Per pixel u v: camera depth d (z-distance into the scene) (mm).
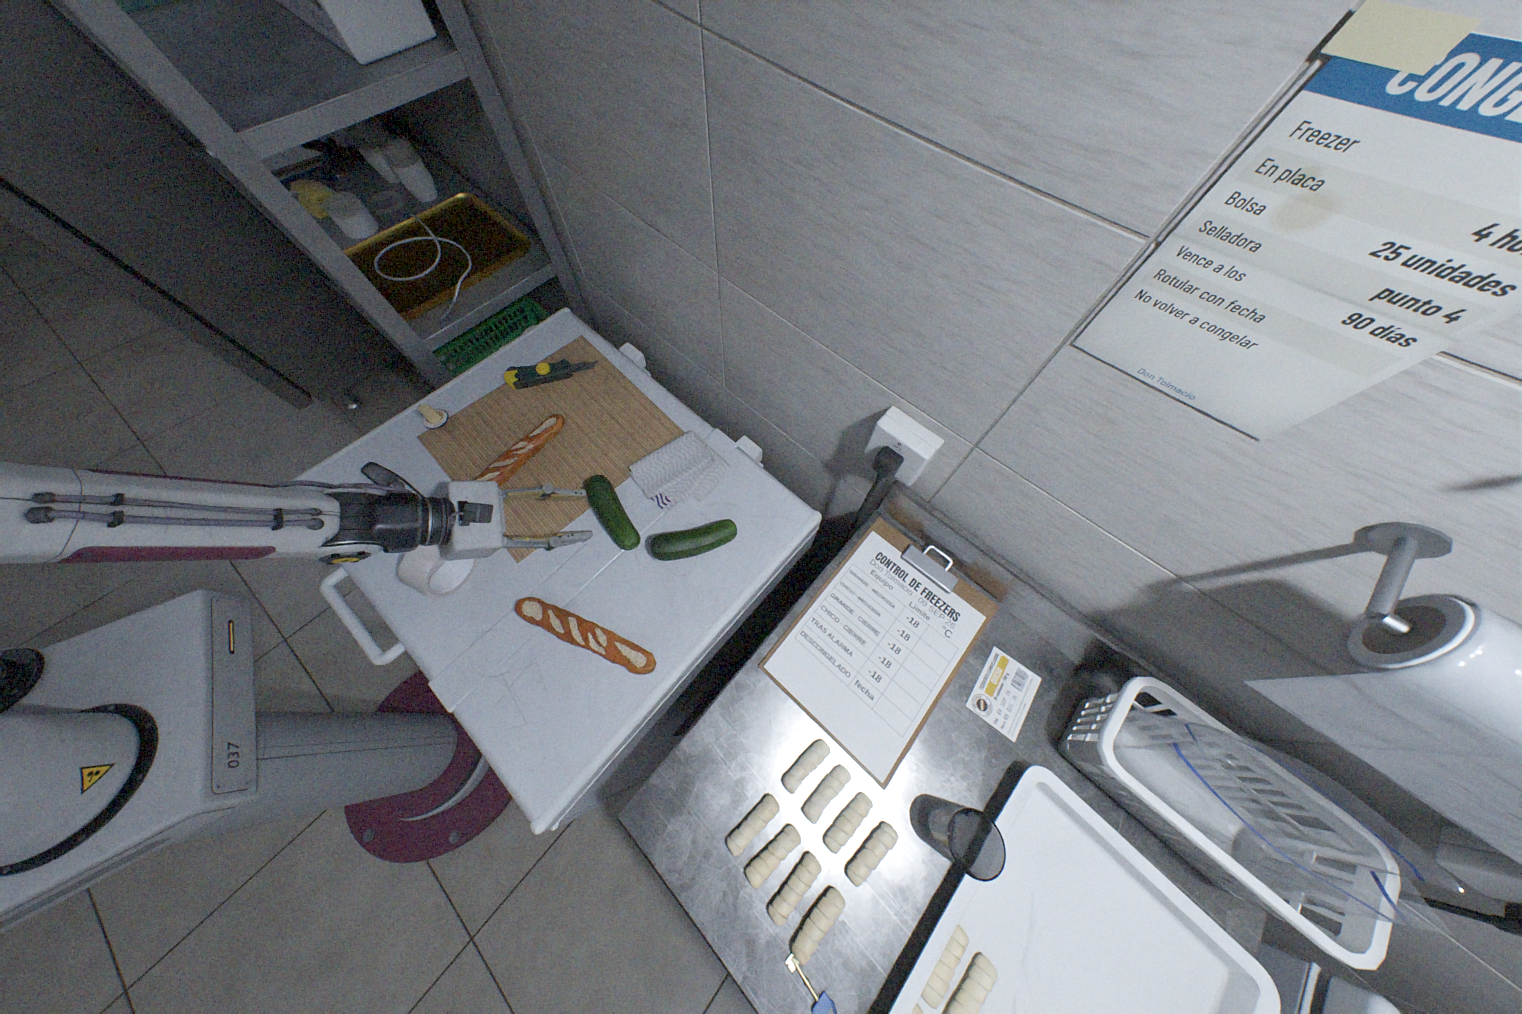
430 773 1258
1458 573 378
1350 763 558
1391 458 356
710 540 806
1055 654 740
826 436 845
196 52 739
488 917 1295
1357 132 275
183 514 462
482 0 722
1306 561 439
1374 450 358
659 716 852
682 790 660
